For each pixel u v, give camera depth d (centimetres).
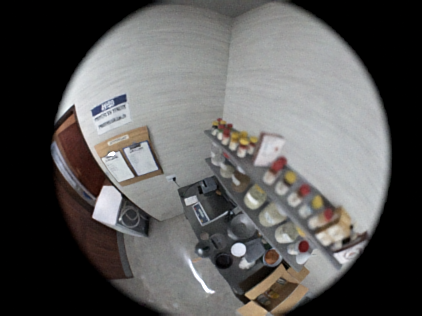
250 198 50.9
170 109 55.9
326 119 20.8
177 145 76.0
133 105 38.5
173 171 88.9
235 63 47.6
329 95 15.6
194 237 120.5
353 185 12.0
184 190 102.1
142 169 63.7
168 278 47.9
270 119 45.5
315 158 29.4
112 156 41.1
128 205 82.9
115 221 47.3
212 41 34.9
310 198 29.6
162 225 124.9
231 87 61.3
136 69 25.5
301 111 29.6
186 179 106.0
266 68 33.4
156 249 85.4
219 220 79.2
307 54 12.8
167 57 31.5
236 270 40.1
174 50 30.1
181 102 57.3
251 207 54.9
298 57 17.2
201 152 95.5
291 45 15.1
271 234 41.2
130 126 44.3
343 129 15.0
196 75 49.8
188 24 17.8
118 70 17.5
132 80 28.5
